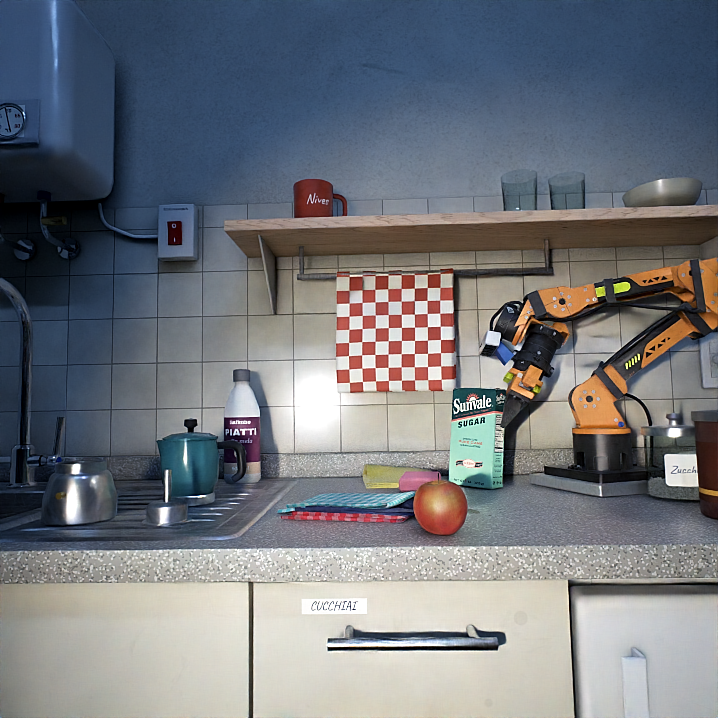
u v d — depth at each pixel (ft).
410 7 4.168
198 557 1.913
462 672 1.915
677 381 3.841
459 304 3.942
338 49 4.161
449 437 3.865
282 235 3.517
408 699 1.914
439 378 3.619
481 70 4.106
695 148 3.996
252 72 4.170
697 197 3.472
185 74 4.188
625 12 4.103
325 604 1.950
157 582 1.914
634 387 3.848
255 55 4.181
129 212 4.091
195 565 1.911
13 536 2.110
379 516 2.309
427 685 1.915
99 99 3.768
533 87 4.080
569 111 4.054
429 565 1.883
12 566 1.934
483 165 4.043
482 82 4.097
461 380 3.896
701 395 3.827
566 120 4.049
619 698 1.886
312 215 3.534
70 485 2.412
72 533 2.167
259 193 4.087
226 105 4.155
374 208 4.025
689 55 4.057
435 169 4.054
